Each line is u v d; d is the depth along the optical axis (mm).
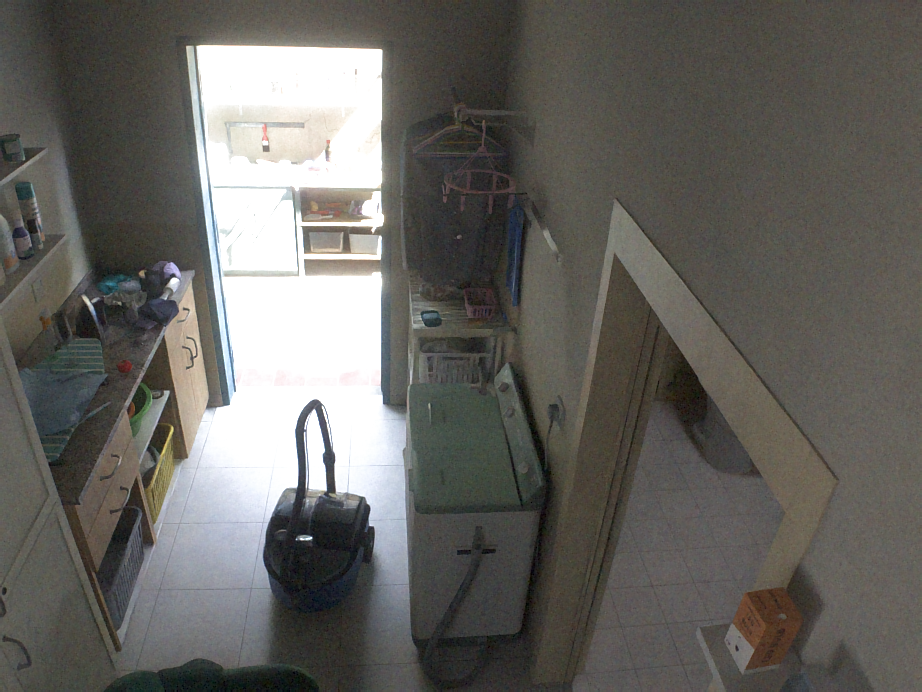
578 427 2096
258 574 3090
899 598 758
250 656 2735
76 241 3276
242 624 2860
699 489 3757
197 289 3714
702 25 1256
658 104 1477
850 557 851
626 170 1685
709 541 3432
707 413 4127
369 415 4137
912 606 736
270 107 5355
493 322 3428
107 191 3383
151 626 2810
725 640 970
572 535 2282
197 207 3485
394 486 3639
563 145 2279
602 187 1875
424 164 3136
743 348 1133
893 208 775
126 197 3410
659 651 2875
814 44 916
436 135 2983
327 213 5497
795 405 982
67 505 2203
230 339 4178
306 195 5713
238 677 1974
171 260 3611
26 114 2742
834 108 879
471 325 3389
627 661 2827
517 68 3053
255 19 3057
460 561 2522
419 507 2374
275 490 3552
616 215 1745
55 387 2473
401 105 3333
